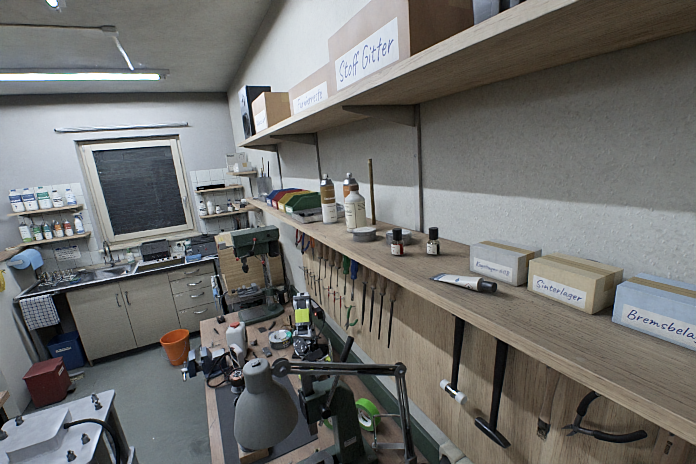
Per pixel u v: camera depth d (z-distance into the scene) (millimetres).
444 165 775
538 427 591
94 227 3353
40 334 3048
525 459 682
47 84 2685
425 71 467
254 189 3191
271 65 1905
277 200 1503
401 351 1089
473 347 769
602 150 470
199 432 2235
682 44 370
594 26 320
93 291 2983
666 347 328
